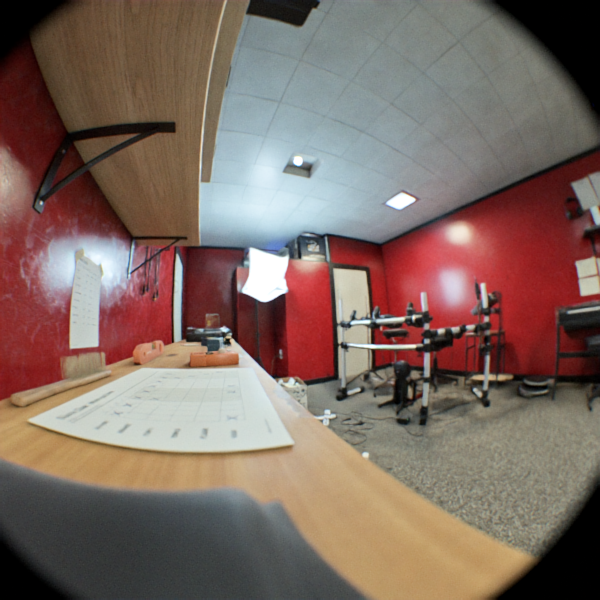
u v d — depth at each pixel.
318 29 0.421
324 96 0.842
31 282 0.190
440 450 0.768
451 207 1.874
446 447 0.773
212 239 2.921
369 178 1.619
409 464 0.746
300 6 0.173
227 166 1.465
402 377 1.514
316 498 0.068
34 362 0.186
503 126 0.607
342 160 1.419
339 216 2.381
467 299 1.853
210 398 0.214
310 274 2.703
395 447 0.936
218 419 0.159
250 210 2.207
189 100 0.223
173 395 0.214
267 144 1.259
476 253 1.709
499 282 1.459
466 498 0.379
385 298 3.119
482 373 1.535
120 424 0.121
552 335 0.859
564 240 0.697
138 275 0.802
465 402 1.214
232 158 1.378
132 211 0.520
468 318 1.835
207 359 0.411
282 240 3.122
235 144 1.233
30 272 0.186
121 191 0.416
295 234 2.915
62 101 0.120
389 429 1.164
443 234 2.118
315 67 0.649
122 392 0.197
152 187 0.434
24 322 0.172
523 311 1.190
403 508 0.050
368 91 0.761
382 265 3.190
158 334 1.186
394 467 0.758
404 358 2.751
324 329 2.672
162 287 1.325
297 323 2.557
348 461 0.095
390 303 3.073
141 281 0.849
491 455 0.536
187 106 0.234
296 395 1.698
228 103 0.875
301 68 0.660
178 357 0.516
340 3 0.263
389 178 1.581
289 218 2.436
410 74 0.570
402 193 1.780
